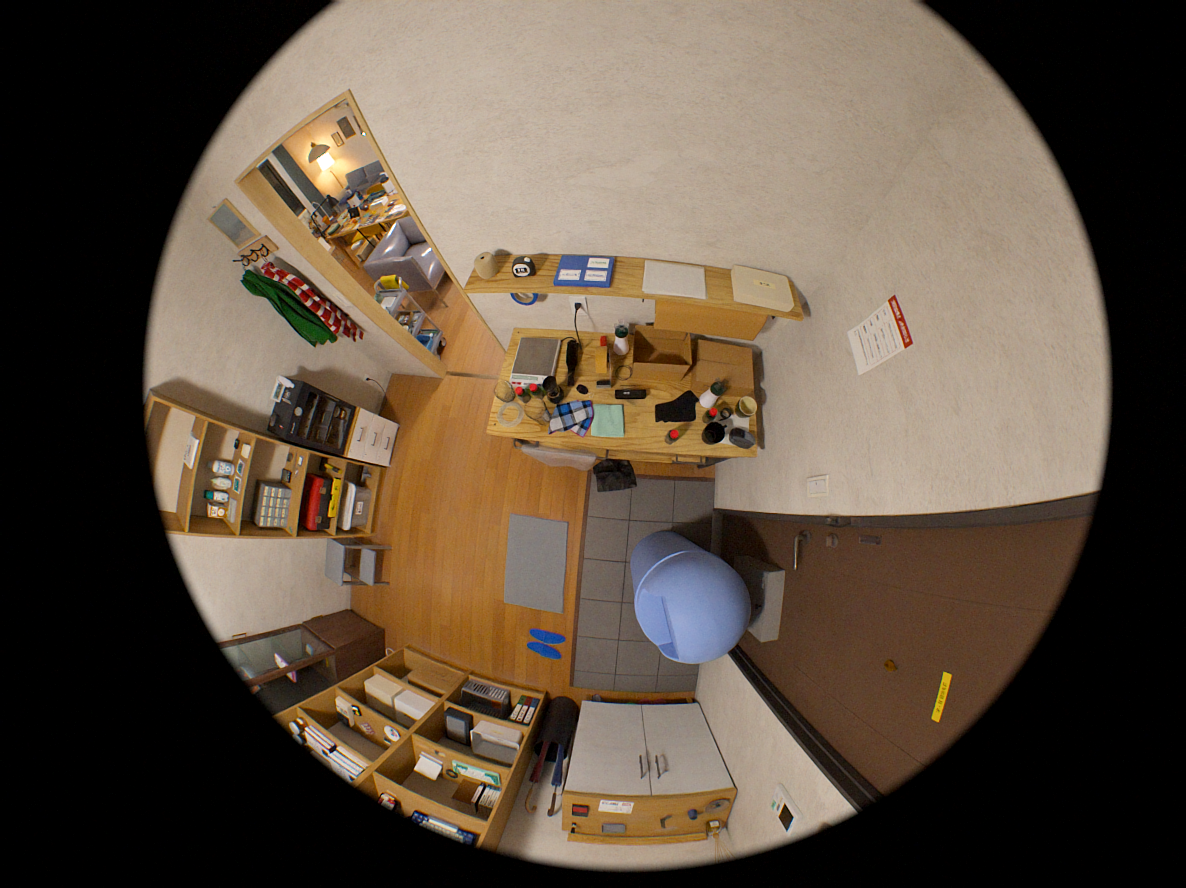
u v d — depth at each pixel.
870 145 0.370
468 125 0.440
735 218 0.682
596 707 1.085
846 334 0.713
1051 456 0.122
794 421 0.997
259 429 0.825
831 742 0.303
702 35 0.265
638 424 1.163
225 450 0.573
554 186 0.633
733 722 0.732
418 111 0.372
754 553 1.226
